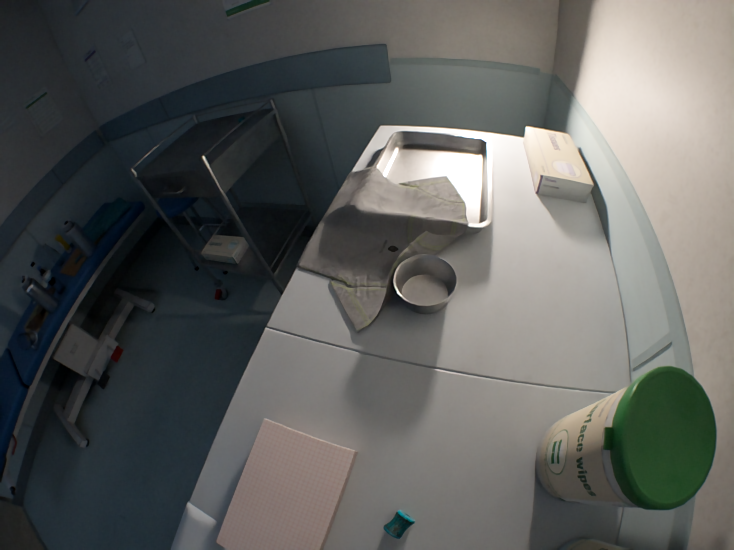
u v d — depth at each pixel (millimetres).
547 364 305
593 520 180
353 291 410
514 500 222
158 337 1513
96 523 788
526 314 349
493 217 460
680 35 126
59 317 963
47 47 751
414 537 218
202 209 1917
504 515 214
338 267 440
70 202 1362
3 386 715
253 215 1551
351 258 446
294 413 319
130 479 983
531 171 516
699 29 92
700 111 141
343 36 796
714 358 131
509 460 250
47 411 1196
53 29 699
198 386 1295
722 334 127
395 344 356
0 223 864
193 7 731
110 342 1396
